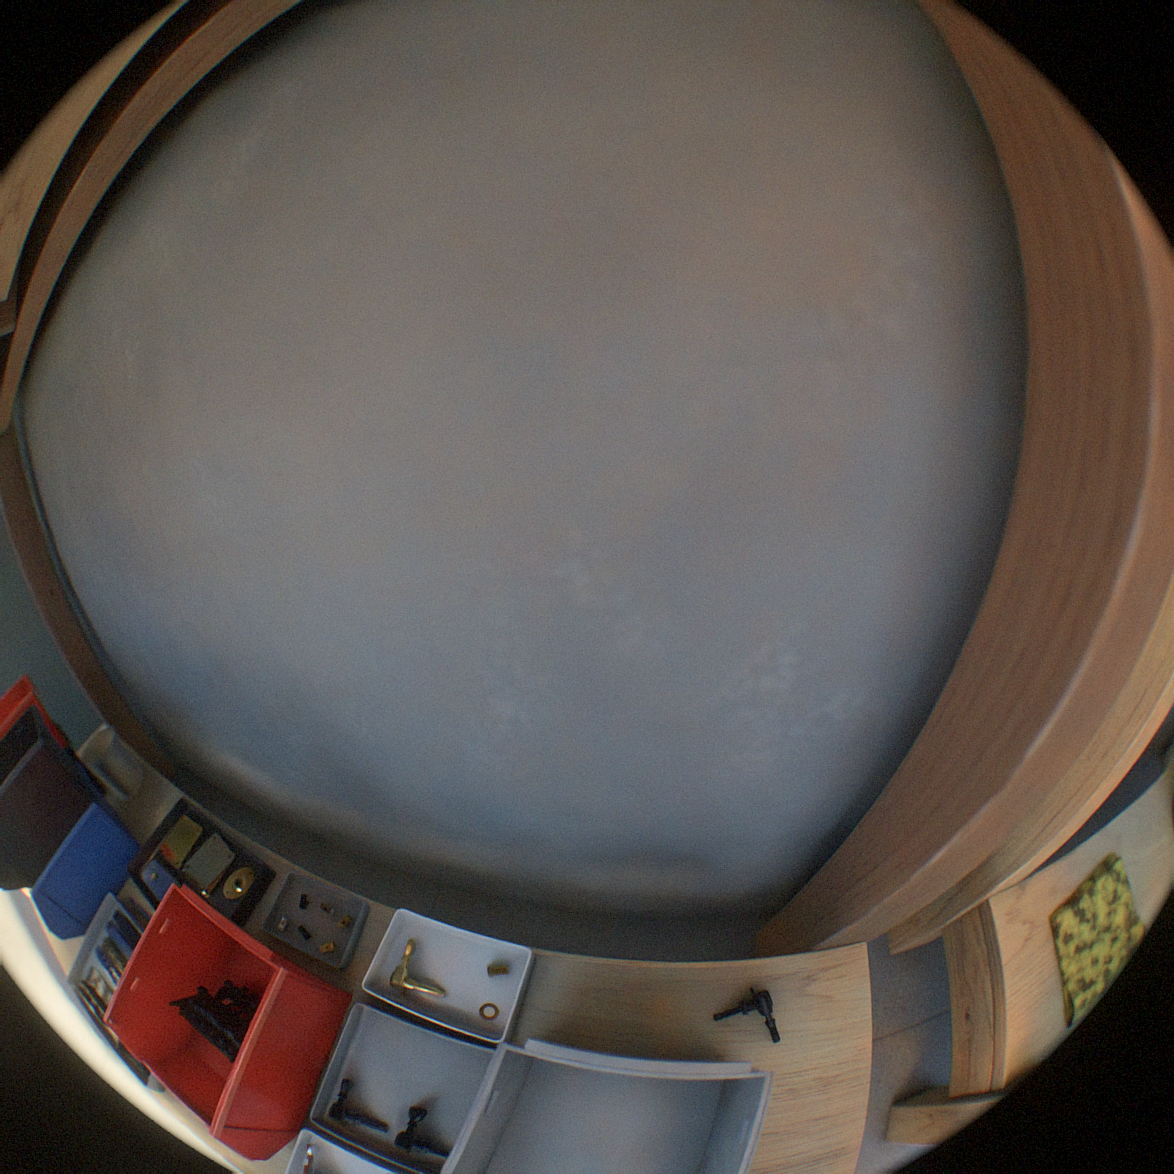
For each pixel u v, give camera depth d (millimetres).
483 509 155
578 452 138
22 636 282
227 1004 111
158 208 96
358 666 218
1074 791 92
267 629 225
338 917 232
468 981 195
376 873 424
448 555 169
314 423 150
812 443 120
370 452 152
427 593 181
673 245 100
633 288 109
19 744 142
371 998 174
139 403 163
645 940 335
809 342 105
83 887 124
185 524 200
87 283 119
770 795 209
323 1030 126
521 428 138
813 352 106
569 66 69
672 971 194
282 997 115
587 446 137
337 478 161
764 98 64
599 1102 103
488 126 85
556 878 322
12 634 257
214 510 187
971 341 85
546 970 206
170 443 172
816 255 90
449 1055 138
